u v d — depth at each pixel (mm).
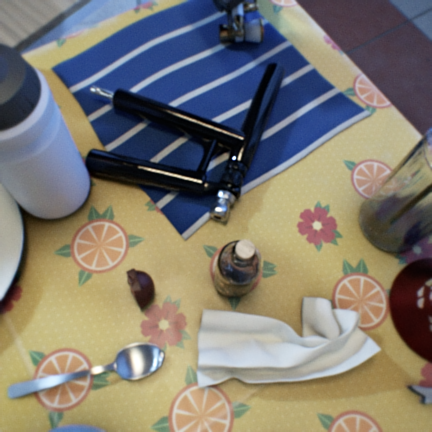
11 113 291
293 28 564
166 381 394
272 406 391
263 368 397
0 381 385
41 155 337
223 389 394
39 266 426
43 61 520
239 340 404
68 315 410
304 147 494
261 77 504
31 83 298
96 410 381
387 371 408
